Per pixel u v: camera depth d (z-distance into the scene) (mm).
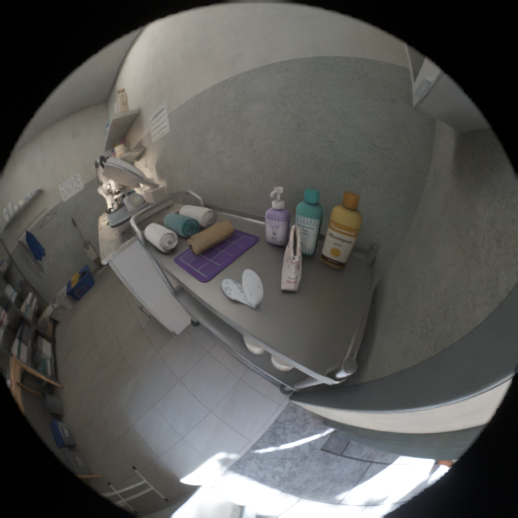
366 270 373
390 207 295
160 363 950
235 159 489
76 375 609
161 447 441
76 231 1272
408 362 121
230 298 319
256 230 536
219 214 664
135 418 562
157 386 808
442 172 104
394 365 150
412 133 129
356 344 223
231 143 446
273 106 278
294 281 300
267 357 554
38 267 685
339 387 297
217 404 768
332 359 225
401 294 240
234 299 317
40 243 666
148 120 529
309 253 406
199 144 517
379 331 274
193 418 672
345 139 256
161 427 570
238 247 462
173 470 308
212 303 325
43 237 701
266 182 491
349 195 250
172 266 421
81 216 1269
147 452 366
